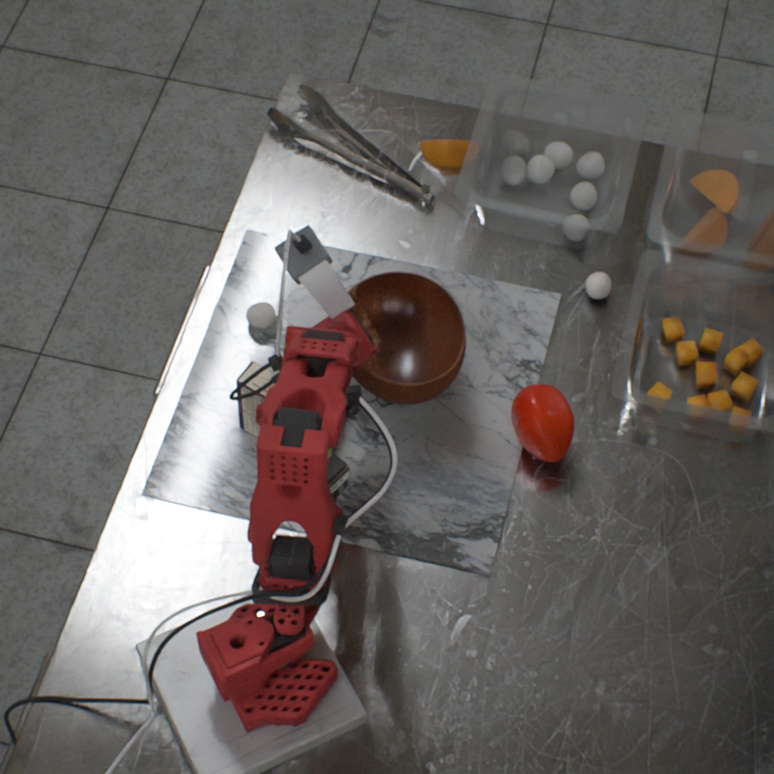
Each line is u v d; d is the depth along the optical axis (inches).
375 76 115.36
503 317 64.09
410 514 59.16
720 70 116.02
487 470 60.22
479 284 64.98
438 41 117.32
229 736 53.73
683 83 115.28
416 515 59.14
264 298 64.48
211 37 117.32
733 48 117.25
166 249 106.57
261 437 48.49
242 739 53.67
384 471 60.15
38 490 96.43
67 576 93.35
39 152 111.10
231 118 113.00
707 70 116.01
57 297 104.32
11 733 56.43
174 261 106.03
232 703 54.14
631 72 115.83
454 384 62.31
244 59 116.15
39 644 91.00
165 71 115.42
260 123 112.76
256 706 53.58
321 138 68.30
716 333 62.91
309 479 48.88
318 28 117.92
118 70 115.42
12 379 100.80
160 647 52.16
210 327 63.68
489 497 59.58
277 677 54.15
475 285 64.95
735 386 61.61
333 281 56.15
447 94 114.47
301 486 49.91
